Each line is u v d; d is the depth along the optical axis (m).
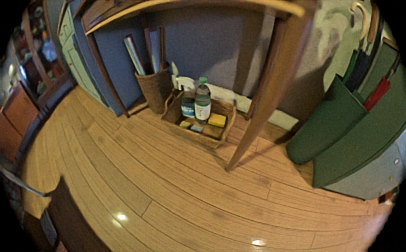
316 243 0.203
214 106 0.703
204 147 0.628
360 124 0.214
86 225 0.275
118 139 0.642
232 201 0.455
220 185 0.505
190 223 0.394
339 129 0.261
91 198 0.389
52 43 0.439
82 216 0.300
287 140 0.645
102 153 0.571
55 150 0.512
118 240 0.284
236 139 0.658
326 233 0.216
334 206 0.310
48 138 0.567
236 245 0.319
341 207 0.279
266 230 0.347
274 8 0.099
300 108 0.555
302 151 0.471
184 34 0.581
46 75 0.552
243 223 0.385
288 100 0.571
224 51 0.567
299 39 0.095
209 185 0.506
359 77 0.133
